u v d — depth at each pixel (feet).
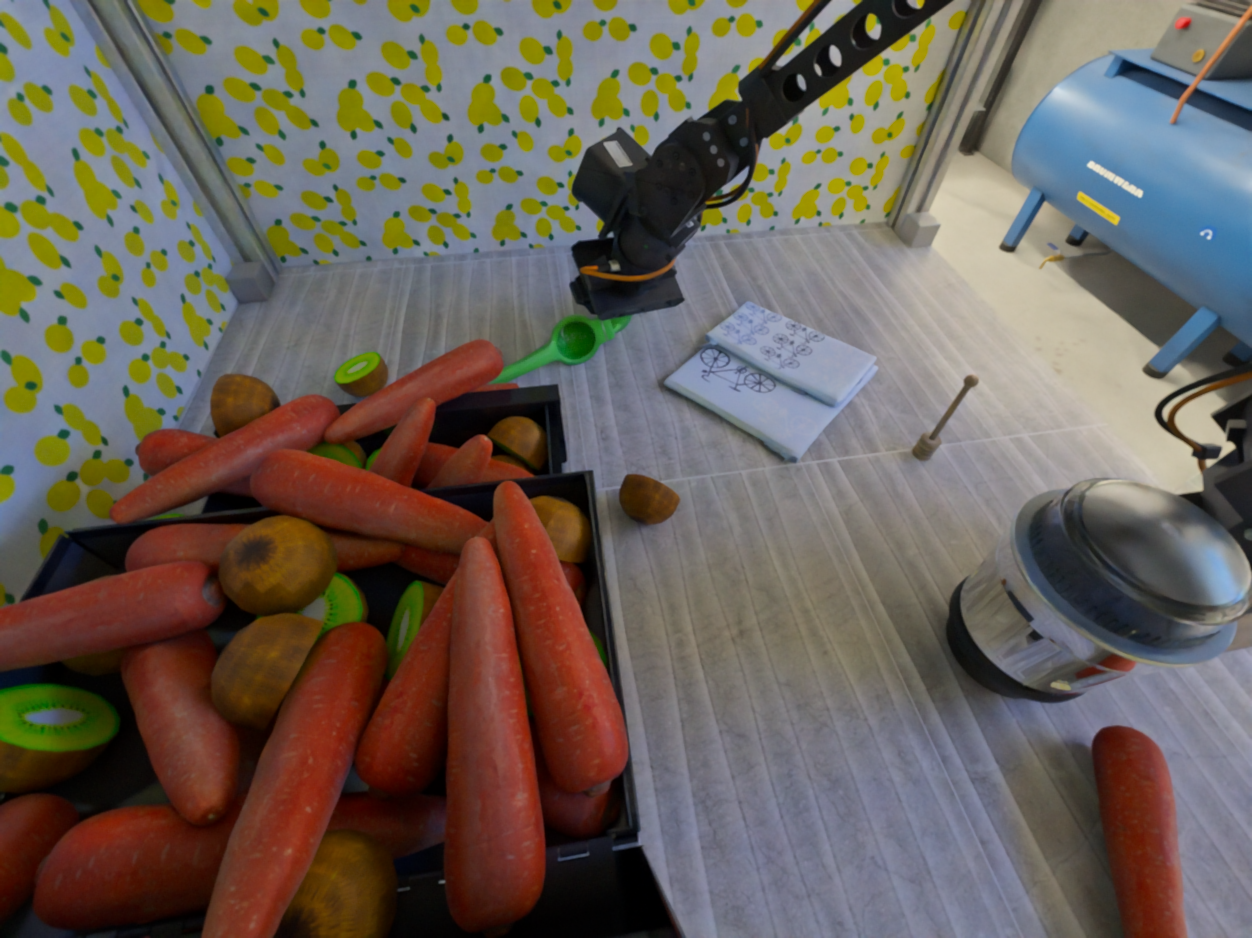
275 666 0.817
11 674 0.948
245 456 1.253
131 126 1.857
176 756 0.737
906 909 1.094
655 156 1.475
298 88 2.025
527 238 2.624
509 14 1.962
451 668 0.785
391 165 2.278
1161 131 5.755
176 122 1.938
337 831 0.742
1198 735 1.307
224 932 0.549
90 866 0.656
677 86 2.230
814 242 2.753
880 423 1.953
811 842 1.163
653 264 1.808
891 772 1.249
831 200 2.737
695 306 2.391
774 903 1.097
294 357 2.140
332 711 0.781
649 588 1.532
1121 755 1.171
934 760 1.265
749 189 2.621
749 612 1.491
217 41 1.886
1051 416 1.987
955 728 1.310
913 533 1.660
